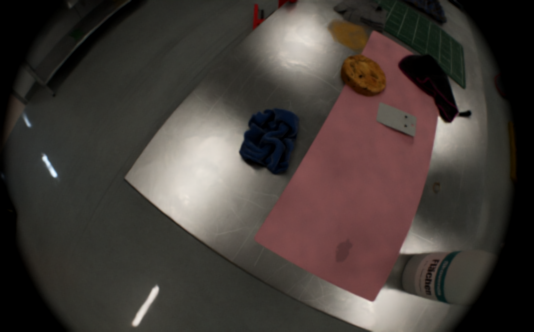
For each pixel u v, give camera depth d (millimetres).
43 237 1098
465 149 387
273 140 361
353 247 330
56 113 1466
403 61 461
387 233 335
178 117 415
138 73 1541
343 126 401
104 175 1266
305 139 396
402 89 434
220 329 973
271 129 394
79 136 1371
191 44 1622
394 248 325
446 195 354
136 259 1097
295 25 503
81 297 977
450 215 340
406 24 532
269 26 501
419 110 416
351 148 386
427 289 229
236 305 1024
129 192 1229
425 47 497
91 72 1597
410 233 335
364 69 424
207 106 421
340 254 327
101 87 1520
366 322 285
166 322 974
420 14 570
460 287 163
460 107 428
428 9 558
